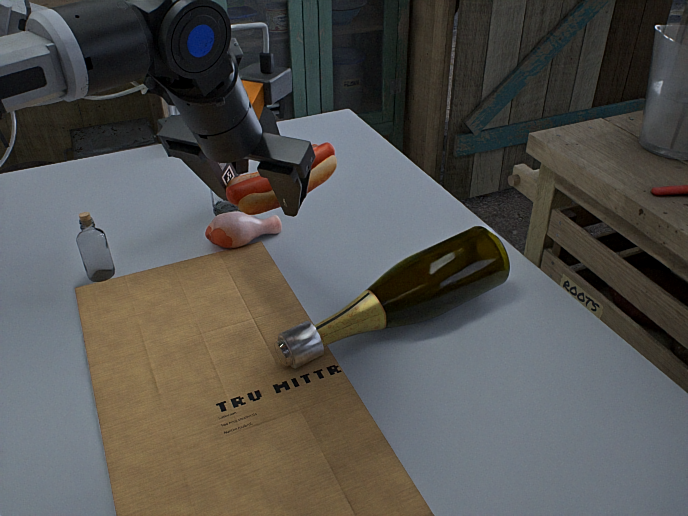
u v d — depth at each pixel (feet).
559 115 8.056
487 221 7.940
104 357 2.628
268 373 2.547
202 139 1.784
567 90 7.936
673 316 2.966
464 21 6.857
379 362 2.606
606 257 3.291
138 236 3.376
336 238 3.345
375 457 2.218
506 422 2.351
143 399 2.442
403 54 7.633
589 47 7.705
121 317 2.831
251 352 2.645
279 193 2.000
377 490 2.112
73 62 1.318
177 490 2.118
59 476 2.179
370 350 2.664
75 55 1.318
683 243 2.737
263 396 2.449
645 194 2.988
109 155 4.152
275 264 3.144
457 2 7.901
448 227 3.422
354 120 4.572
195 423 2.346
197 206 3.621
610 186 3.061
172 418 2.366
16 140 7.879
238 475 2.163
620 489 2.120
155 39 1.457
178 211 3.578
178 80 1.628
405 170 3.950
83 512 2.067
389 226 3.435
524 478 2.157
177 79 1.561
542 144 3.459
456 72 7.164
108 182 3.858
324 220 3.489
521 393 2.465
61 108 7.883
